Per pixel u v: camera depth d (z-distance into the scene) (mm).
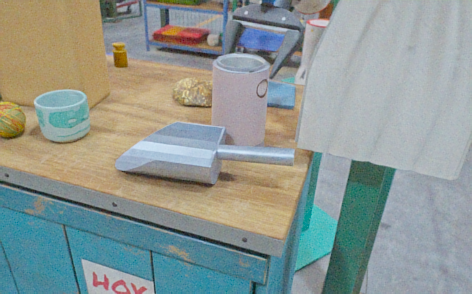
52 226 682
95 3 757
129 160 624
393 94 550
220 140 577
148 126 738
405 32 508
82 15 723
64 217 639
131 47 4174
